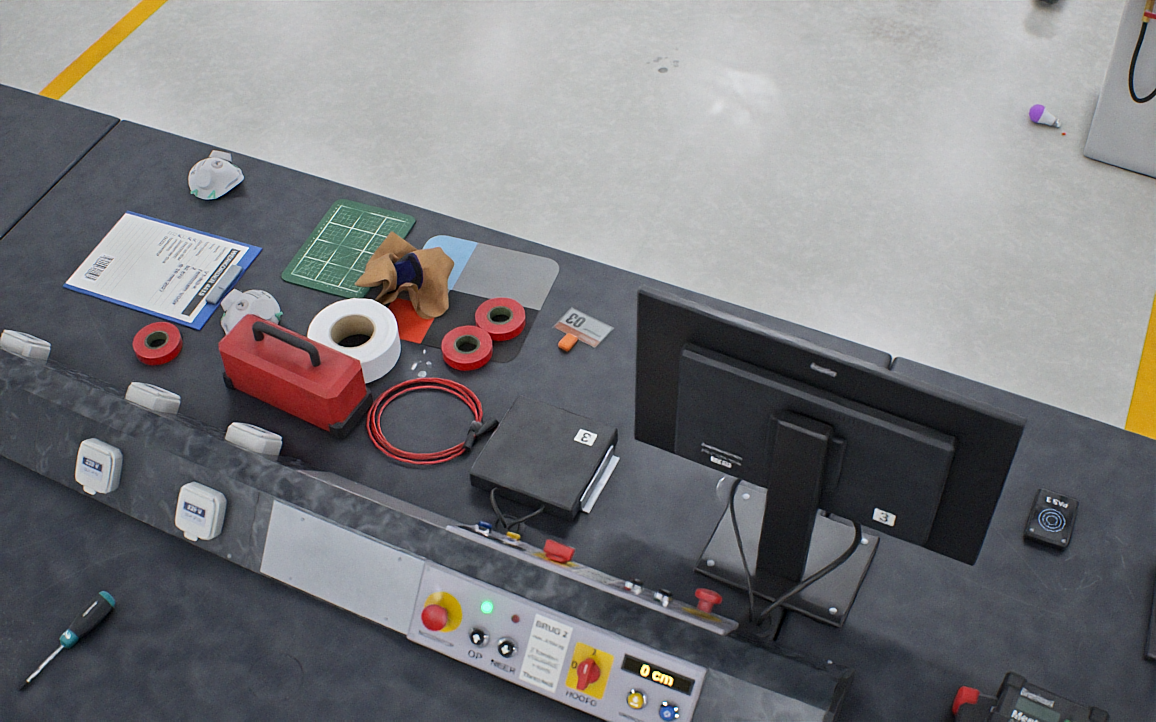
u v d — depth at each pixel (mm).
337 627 2069
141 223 2677
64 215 2706
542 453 2233
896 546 2146
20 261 2620
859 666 2007
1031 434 2287
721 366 1886
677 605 2021
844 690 1865
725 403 1933
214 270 2582
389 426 2327
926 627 2047
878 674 1997
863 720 1947
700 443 2022
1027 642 2022
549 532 2179
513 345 2442
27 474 2269
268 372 2275
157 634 2060
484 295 2525
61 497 2236
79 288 2560
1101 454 2255
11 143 2871
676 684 1904
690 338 1914
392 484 2247
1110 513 2174
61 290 2562
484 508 2212
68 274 2591
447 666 2022
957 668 1998
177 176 2774
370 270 2469
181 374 2414
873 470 1883
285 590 2113
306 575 2101
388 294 2530
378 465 2273
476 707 1976
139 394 2263
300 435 2317
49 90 4654
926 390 1769
